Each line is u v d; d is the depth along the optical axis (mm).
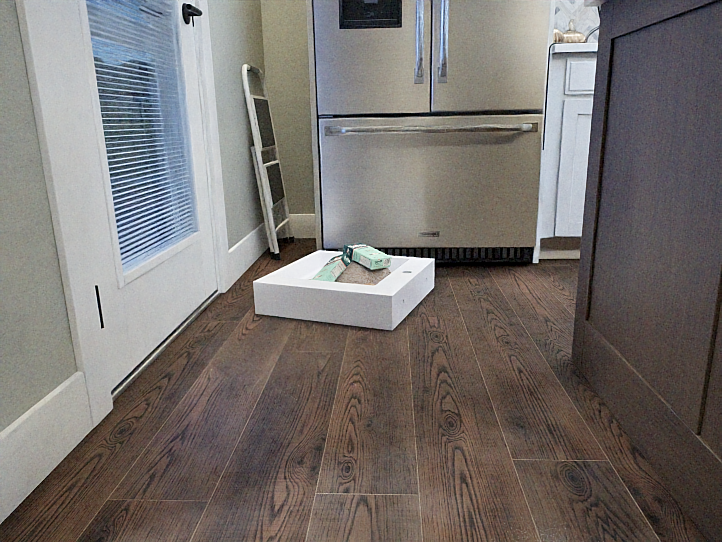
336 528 915
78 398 1175
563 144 2390
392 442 1156
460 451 1120
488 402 1310
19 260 1014
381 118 2290
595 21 2824
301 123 3033
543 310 1924
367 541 886
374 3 2245
